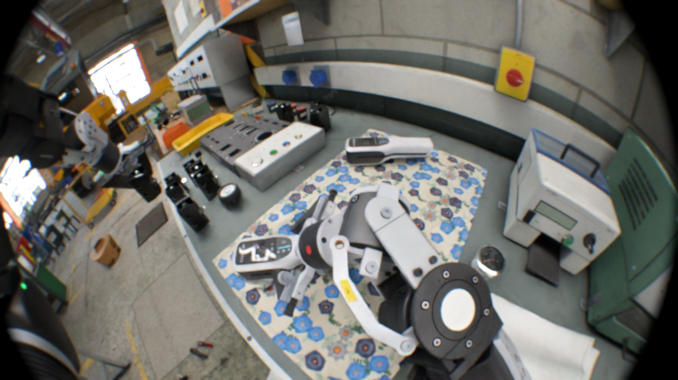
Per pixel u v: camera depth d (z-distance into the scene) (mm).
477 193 396
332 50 655
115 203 2262
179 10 1094
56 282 877
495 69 352
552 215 204
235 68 961
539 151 245
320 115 617
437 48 427
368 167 508
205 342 878
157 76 10574
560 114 269
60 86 1169
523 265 258
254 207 465
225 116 911
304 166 550
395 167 495
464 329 88
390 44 510
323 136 583
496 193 387
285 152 506
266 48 857
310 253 198
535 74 275
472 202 381
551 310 178
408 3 380
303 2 467
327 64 663
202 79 1022
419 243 123
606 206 126
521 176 308
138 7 6074
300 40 700
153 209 1970
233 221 441
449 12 331
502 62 287
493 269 239
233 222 439
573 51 151
